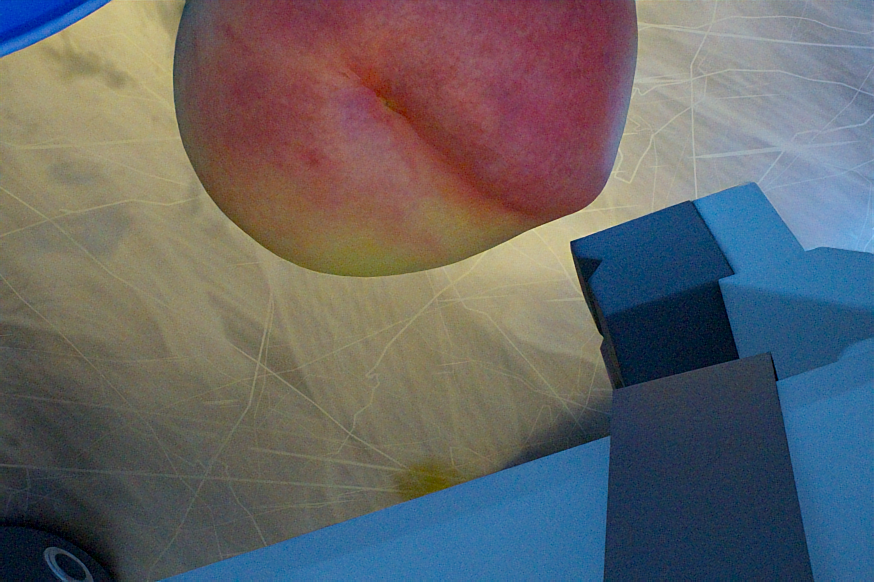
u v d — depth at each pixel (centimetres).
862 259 14.9
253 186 38.5
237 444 47.5
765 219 16.0
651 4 44.7
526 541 11.4
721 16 45.0
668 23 44.9
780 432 11.0
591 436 48.4
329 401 47.4
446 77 36.9
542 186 38.1
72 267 45.5
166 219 45.4
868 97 46.0
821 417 11.6
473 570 11.3
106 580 47.7
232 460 47.7
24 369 46.3
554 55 37.3
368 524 12.1
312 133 37.5
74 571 47.1
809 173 46.6
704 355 15.6
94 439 47.1
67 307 45.9
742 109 45.8
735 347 15.6
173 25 43.8
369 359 47.1
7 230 45.1
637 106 45.6
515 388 47.7
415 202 38.2
